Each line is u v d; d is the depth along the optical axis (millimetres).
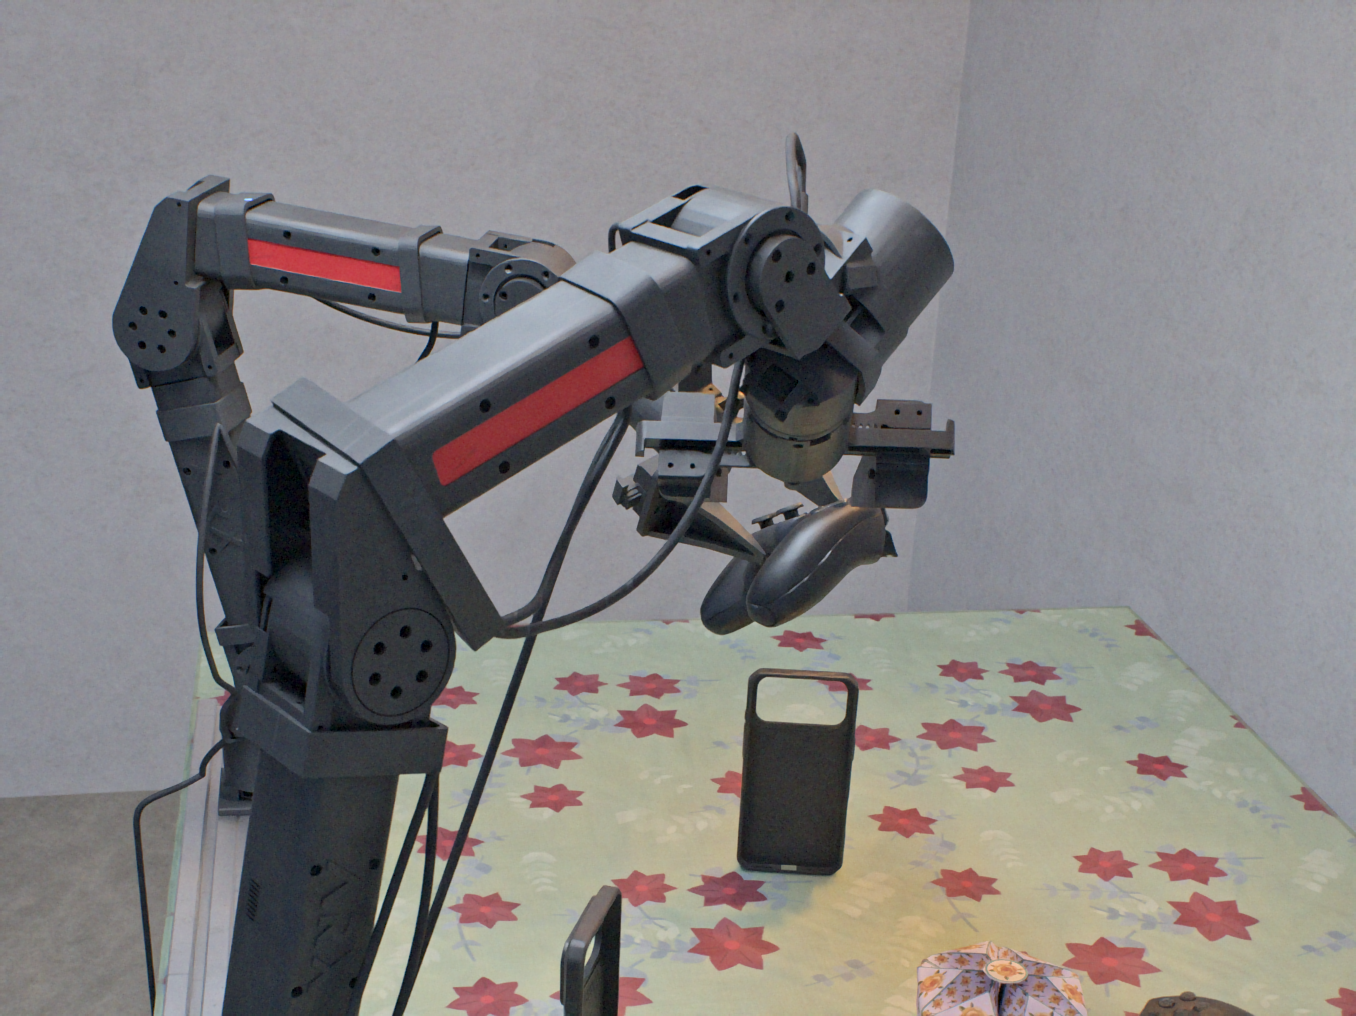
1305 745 1992
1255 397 2060
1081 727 1728
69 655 3041
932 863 1495
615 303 825
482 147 2807
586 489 879
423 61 2738
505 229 2866
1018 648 1885
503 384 802
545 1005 1300
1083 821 1567
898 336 931
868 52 2848
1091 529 2501
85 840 3015
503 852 1484
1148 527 2334
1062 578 2604
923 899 1445
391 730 825
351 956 868
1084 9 2443
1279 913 1447
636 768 1621
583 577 3144
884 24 2834
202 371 1302
